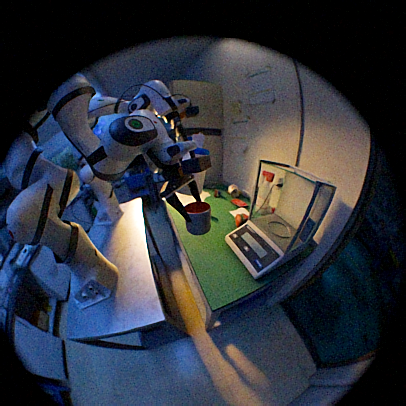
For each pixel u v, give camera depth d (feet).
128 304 0.991
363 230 4.431
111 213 2.033
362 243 4.389
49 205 0.395
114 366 1.886
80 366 1.446
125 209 2.494
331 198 0.748
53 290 2.408
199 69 1.237
